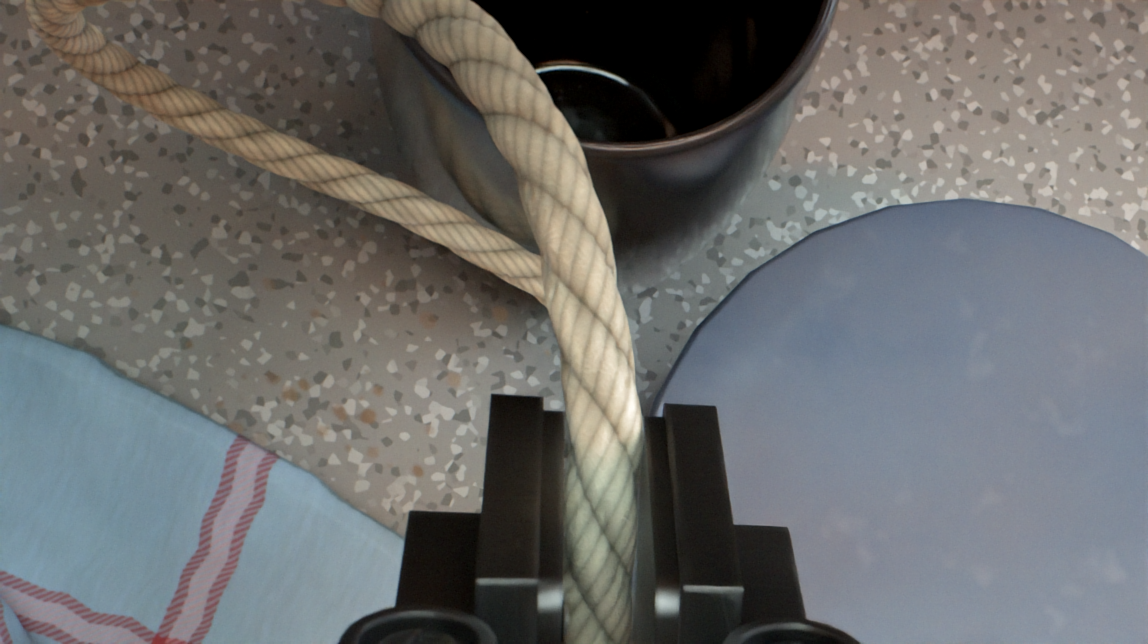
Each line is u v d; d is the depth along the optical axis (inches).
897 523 15.21
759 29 15.71
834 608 15.02
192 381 16.83
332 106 17.36
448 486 17.22
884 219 15.45
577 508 7.58
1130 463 15.70
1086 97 19.01
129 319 16.77
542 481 7.12
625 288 16.32
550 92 17.49
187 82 17.10
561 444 7.40
